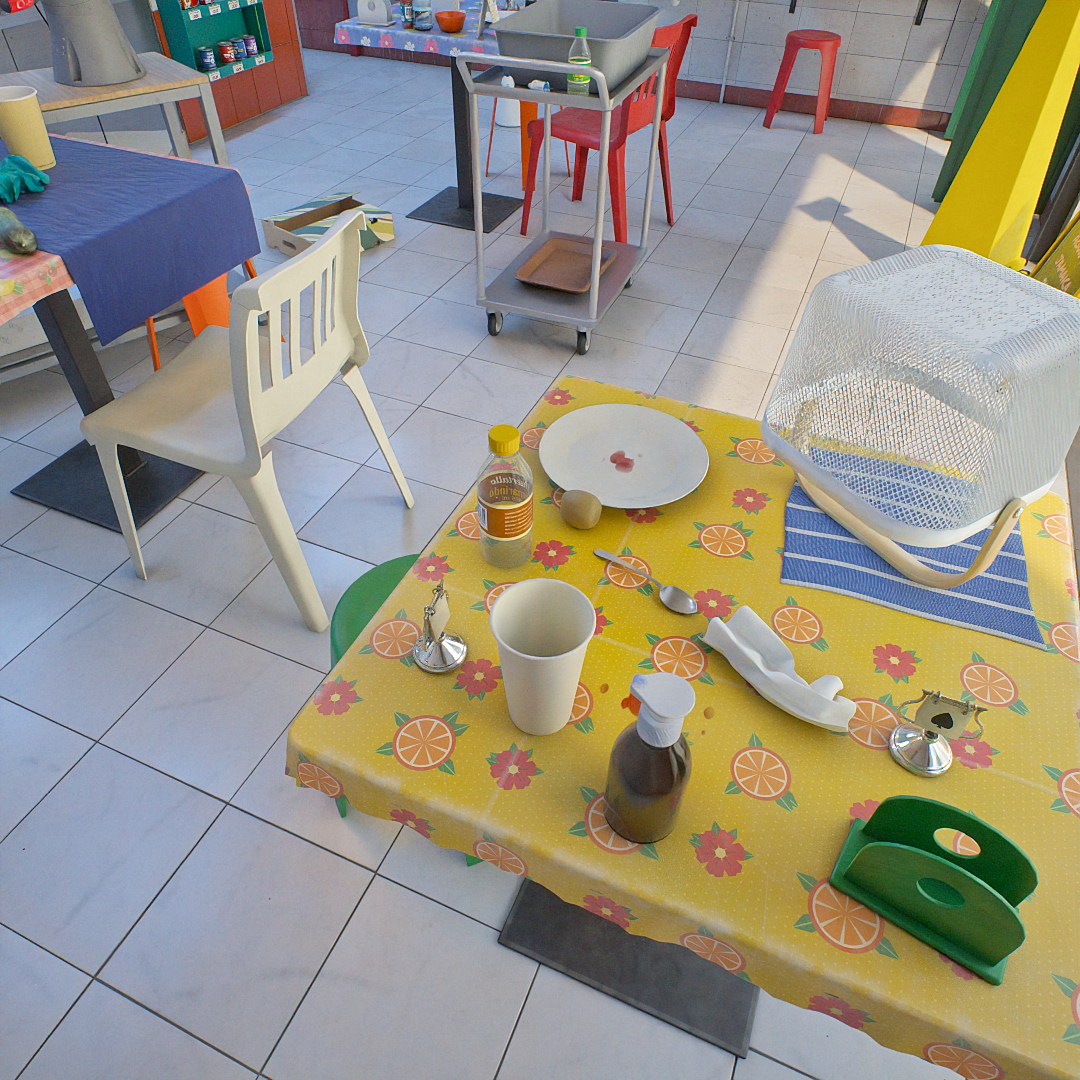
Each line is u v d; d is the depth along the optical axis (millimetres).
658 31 2724
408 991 1235
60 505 2044
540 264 2806
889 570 880
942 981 575
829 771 698
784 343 2730
